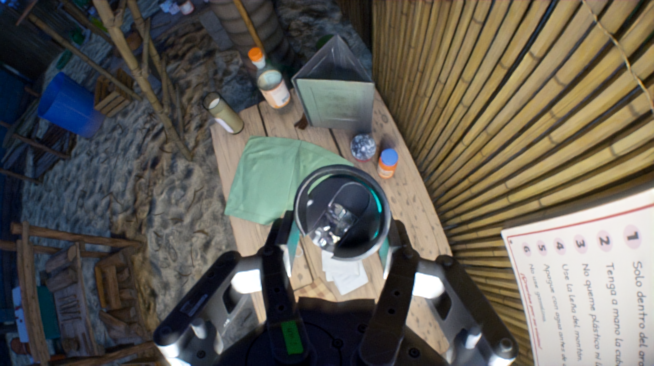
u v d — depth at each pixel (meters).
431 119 0.612
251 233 0.758
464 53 0.366
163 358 1.456
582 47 0.144
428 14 0.416
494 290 0.531
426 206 0.671
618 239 0.149
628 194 0.133
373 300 0.098
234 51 2.008
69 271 1.116
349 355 0.077
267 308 0.090
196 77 2.032
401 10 0.494
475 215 0.552
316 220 0.162
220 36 1.878
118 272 1.560
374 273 0.664
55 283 1.126
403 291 0.092
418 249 0.652
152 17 1.733
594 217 0.185
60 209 2.147
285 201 0.754
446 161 0.619
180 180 1.829
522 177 0.337
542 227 0.293
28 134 1.750
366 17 1.455
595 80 0.146
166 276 1.692
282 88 0.703
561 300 0.262
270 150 0.799
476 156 0.464
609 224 0.162
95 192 2.039
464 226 0.632
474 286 0.094
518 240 0.366
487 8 0.263
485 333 0.074
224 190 0.807
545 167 0.276
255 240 0.751
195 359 0.082
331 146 0.764
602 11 0.106
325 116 0.706
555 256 0.271
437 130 0.605
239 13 0.986
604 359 0.155
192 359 0.082
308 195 0.163
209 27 1.756
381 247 0.148
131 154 2.013
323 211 0.161
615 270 0.154
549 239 0.280
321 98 0.619
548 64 0.203
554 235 0.267
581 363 0.203
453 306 0.094
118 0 2.964
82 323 1.090
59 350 1.810
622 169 0.142
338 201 0.163
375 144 0.673
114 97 2.000
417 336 0.080
